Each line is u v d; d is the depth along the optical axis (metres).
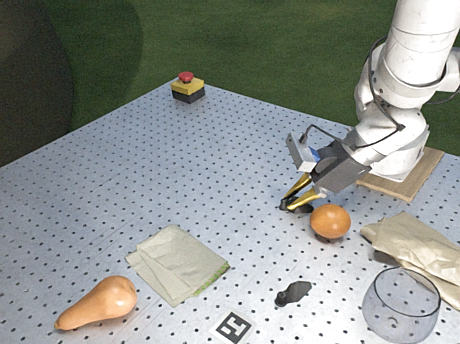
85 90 2.921
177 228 0.774
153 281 0.699
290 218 0.800
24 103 1.964
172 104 1.176
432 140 2.265
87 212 0.842
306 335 0.615
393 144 0.667
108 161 0.975
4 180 0.936
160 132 1.064
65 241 0.783
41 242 0.785
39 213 0.847
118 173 0.938
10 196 0.896
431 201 0.821
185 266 0.712
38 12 2.496
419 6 0.502
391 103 0.617
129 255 0.740
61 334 0.638
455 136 2.283
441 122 2.396
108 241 0.777
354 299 0.658
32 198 0.884
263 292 0.674
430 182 0.865
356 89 0.708
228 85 2.896
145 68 3.169
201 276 0.694
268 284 0.685
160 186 0.894
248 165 0.938
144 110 1.156
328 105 2.614
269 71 3.036
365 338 0.609
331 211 0.718
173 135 1.050
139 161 0.969
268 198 0.848
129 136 1.059
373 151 0.677
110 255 0.757
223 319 0.640
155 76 3.056
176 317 0.647
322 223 0.717
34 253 0.765
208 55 3.311
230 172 0.921
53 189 0.904
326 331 0.619
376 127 0.663
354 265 0.708
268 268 0.710
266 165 0.935
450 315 0.634
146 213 0.830
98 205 0.856
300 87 2.820
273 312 0.646
